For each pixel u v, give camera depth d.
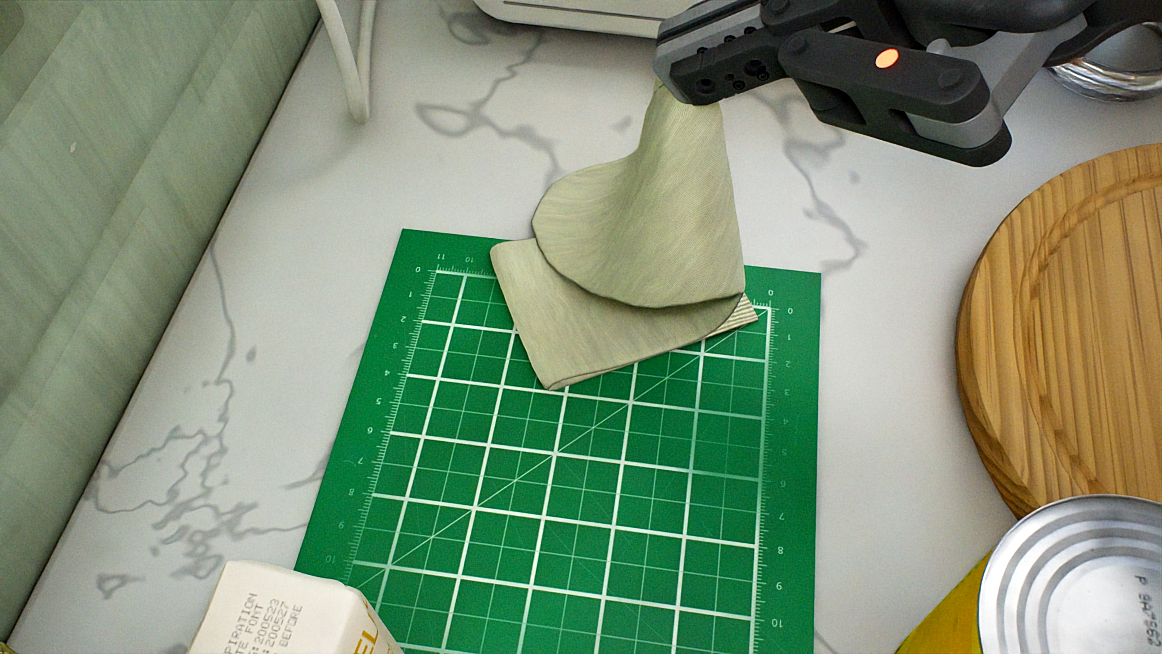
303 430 0.372
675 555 0.340
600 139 0.450
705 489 0.353
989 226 0.418
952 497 0.352
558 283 0.398
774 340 0.386
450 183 0.438
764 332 0.389
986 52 0.224
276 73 0.470
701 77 0.283
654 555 0.340
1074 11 0.213
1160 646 0.225
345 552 0.343
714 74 0.281
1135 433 0.342
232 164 0.441
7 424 0.325
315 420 0.374
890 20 0.255
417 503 0.352
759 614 0.328
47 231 0.327
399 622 0.329
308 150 0.450
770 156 0.442
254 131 0.457
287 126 0.459
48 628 0.334
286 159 0.448
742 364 0.381
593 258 0.385
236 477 0.362
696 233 0.320
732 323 0.388
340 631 0.225
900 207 0.424
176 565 0.345
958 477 0.356
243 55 0.437
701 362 0.382
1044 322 0.367
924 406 0.372
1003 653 0.225
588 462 0.360
